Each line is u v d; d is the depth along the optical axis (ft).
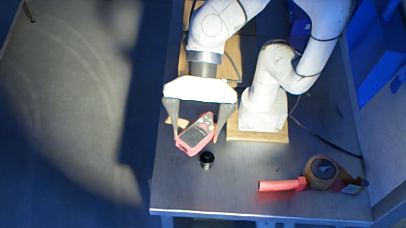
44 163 6.496
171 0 8.601
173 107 2.468
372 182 3.380
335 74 4.107
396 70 2.822
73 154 6.599
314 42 2.470
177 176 3.451
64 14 8.271
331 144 3.655
